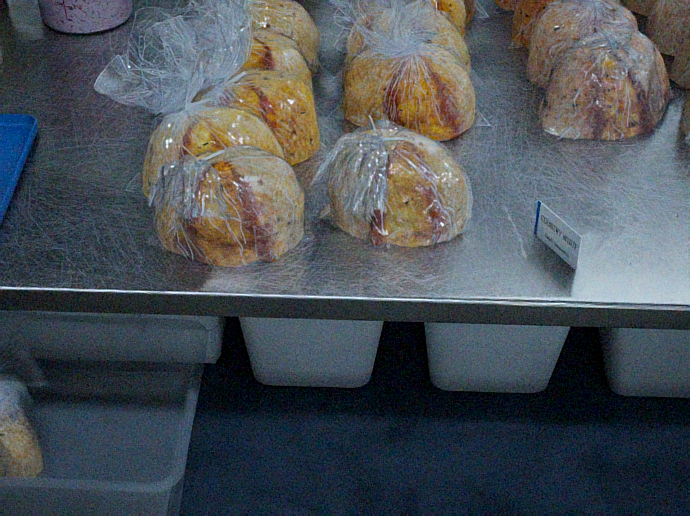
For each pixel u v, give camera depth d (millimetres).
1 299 1607
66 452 2157
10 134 1856
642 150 1847
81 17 2067
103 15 2077
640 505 2081
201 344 2286
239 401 2254
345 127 1885
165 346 2292
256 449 2167
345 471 2131
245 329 2181
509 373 2234
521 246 1671
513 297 1591
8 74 1991
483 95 1959
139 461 2143
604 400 2266
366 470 2133
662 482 2120
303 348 2203
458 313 1598
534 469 2139
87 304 1608
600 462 2152
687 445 2185
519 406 2252
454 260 1647
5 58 2029
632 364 2205
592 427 2215
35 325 2271
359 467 2138
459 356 2205
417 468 2138
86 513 2056
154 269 1626
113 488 2097
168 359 2313
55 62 2021
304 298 1591
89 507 2065
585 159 1828
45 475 2117
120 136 1860
